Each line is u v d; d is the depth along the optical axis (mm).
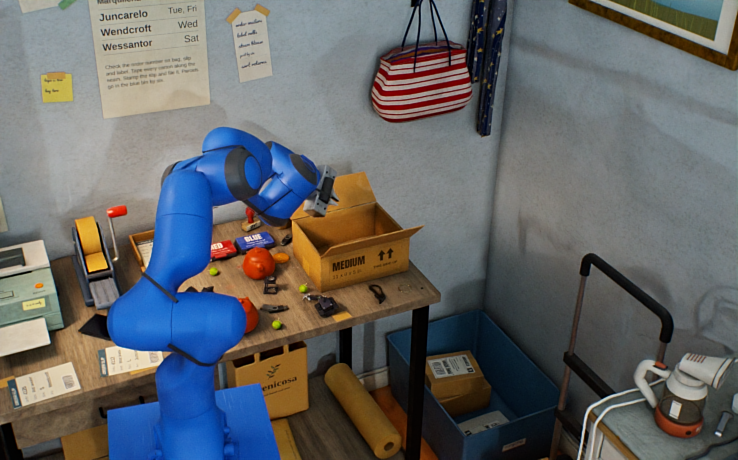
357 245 2208
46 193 2342
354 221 2491
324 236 2469
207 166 1706
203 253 1598
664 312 2081
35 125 2241
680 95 2133
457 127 2846
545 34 2588
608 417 1892
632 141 2331
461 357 3149
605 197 2488
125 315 1533
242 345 2100
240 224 2601
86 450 2571
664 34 2113
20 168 2278
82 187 2379
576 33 2453
